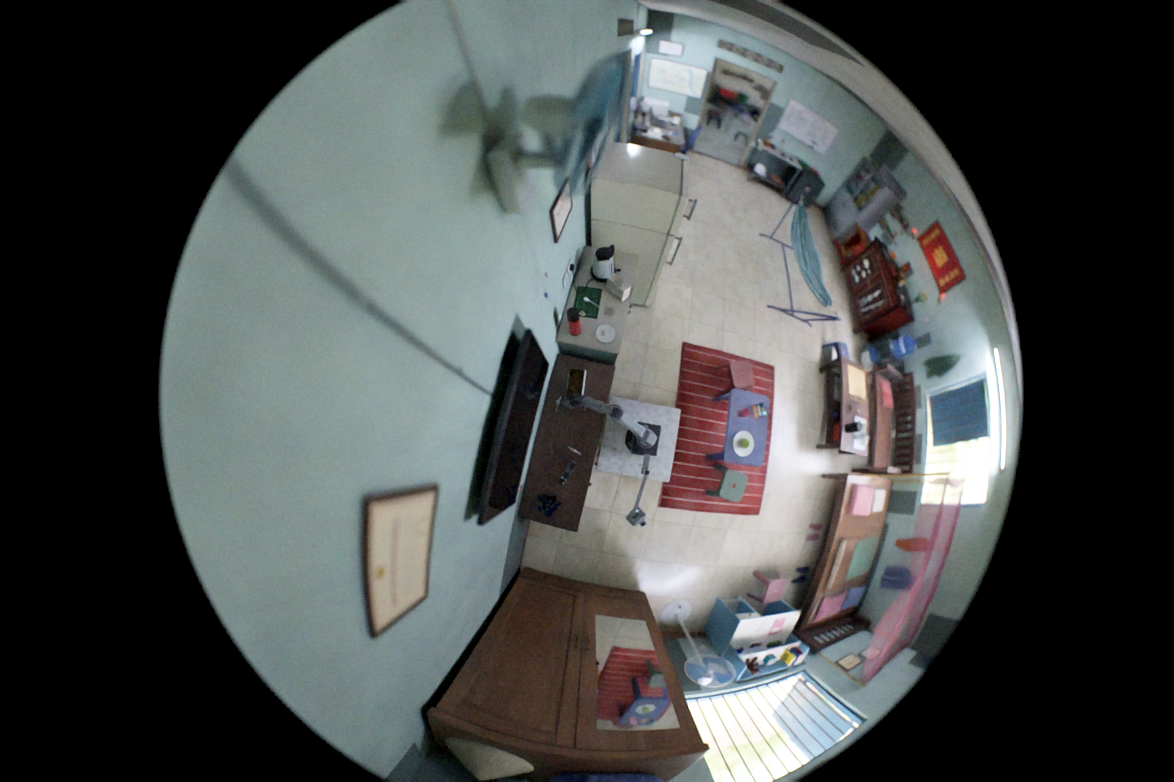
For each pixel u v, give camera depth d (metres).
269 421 0.164
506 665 0.858
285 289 0.157
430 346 0.532
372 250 0.290
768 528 2.229
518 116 0.471
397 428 0.467
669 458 1.919
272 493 0.159
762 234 2.867
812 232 3.001
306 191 0.121
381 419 0.414
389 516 0.437
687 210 2.963
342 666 0.166
